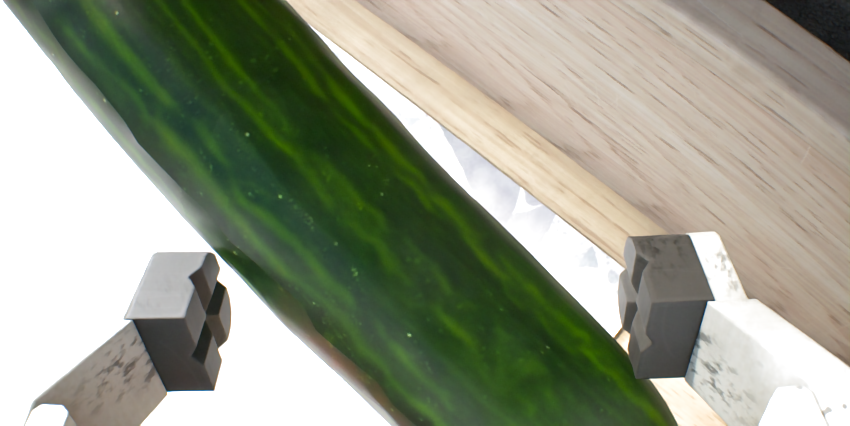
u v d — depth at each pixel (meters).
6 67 0.318
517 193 0.281
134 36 0.101
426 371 0.101
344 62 0.304
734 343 0.097
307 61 0.110
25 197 0.295
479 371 0.102
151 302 0.105
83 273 0.282
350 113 0.110
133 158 0.110
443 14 0.262
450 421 0.102
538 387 0.104
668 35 0.177
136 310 0.104
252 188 0.102
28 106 0.310
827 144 0.163
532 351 0.105
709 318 0.100
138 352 0.105
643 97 0.209
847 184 0.168
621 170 0.259
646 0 0.172
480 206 0.118
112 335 0.099
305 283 0.103
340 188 0.104
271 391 0.263
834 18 0.221
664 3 0.169
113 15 0.101
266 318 0.272
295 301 0.105
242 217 0.103
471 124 0.293
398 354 0.102
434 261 0.106
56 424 0.086
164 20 0.102
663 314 0.102
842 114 0.157
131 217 0.288
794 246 0.210
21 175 0.298
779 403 0.084
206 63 0.103
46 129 0.305
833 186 0.173
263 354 0.267
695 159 0.215
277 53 0.107
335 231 0.102
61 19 0.103
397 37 0.308
